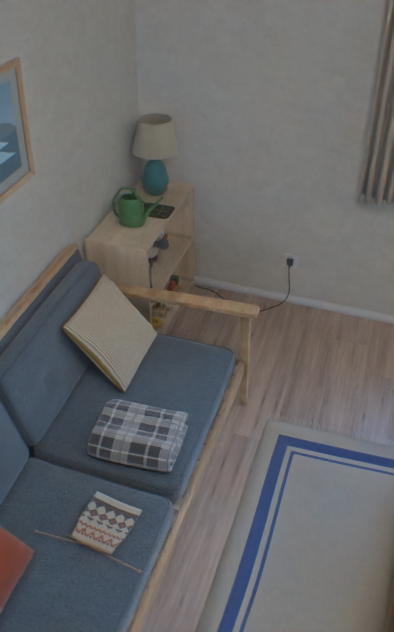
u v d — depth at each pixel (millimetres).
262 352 3234
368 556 2279
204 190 3275
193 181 3260
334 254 3274
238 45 2689
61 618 1679
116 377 2395
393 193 2776
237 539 2357
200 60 2796
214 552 2315
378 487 2545
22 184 2143
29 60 1999
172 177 3284
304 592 2165
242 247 3439
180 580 2216
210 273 3632
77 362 2443
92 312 2367
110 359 2363
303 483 2572
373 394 2993
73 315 2352
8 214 2133
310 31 2538
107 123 2756
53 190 2418
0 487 1974
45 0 1973
